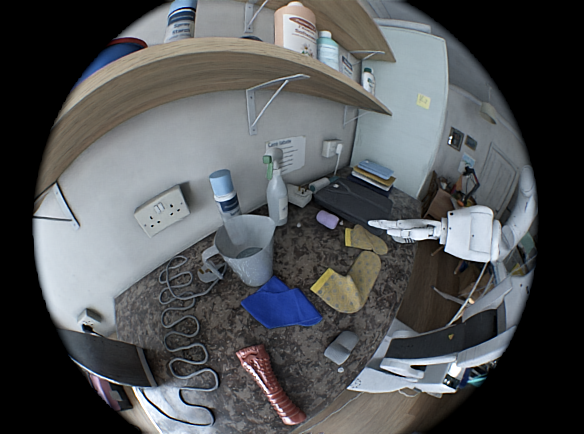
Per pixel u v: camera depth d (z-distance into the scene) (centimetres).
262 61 10.7
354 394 45.6
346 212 48.6
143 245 28.8
